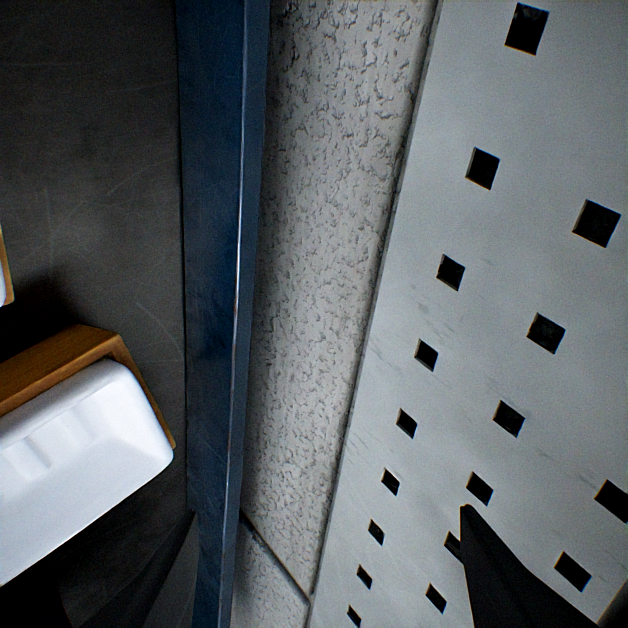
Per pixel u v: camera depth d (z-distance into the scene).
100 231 0.301
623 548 0.202
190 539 0.158
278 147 0.313
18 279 0.289
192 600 0.160
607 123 0.164
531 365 0.206
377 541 0.314
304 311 0.342
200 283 0.333
